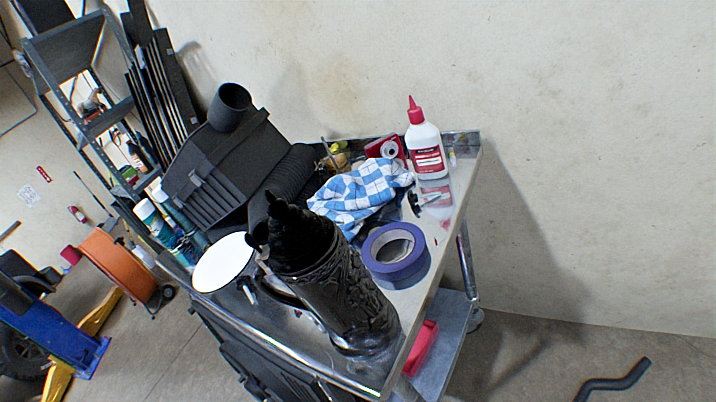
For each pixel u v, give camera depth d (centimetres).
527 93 56.9
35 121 358.6
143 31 90.4
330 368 37.4
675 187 48.8
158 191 77.5
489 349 108.4
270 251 30.0
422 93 70.2
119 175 117.9
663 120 42.7
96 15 95.8
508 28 49.5
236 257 66.5
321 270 27.9
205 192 67.8
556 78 51.1
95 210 472.9
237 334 88.2
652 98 41.7
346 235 56.5
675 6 29.9
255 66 89.2
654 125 44.5
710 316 61.4
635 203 57.6
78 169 438.6
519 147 66.8
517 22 47.8
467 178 59.0
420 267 46.2
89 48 123.2
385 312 36.7
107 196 494.3
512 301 110.9
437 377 82.3
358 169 68.5
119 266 175.4
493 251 96.6
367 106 81.0
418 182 64.2
